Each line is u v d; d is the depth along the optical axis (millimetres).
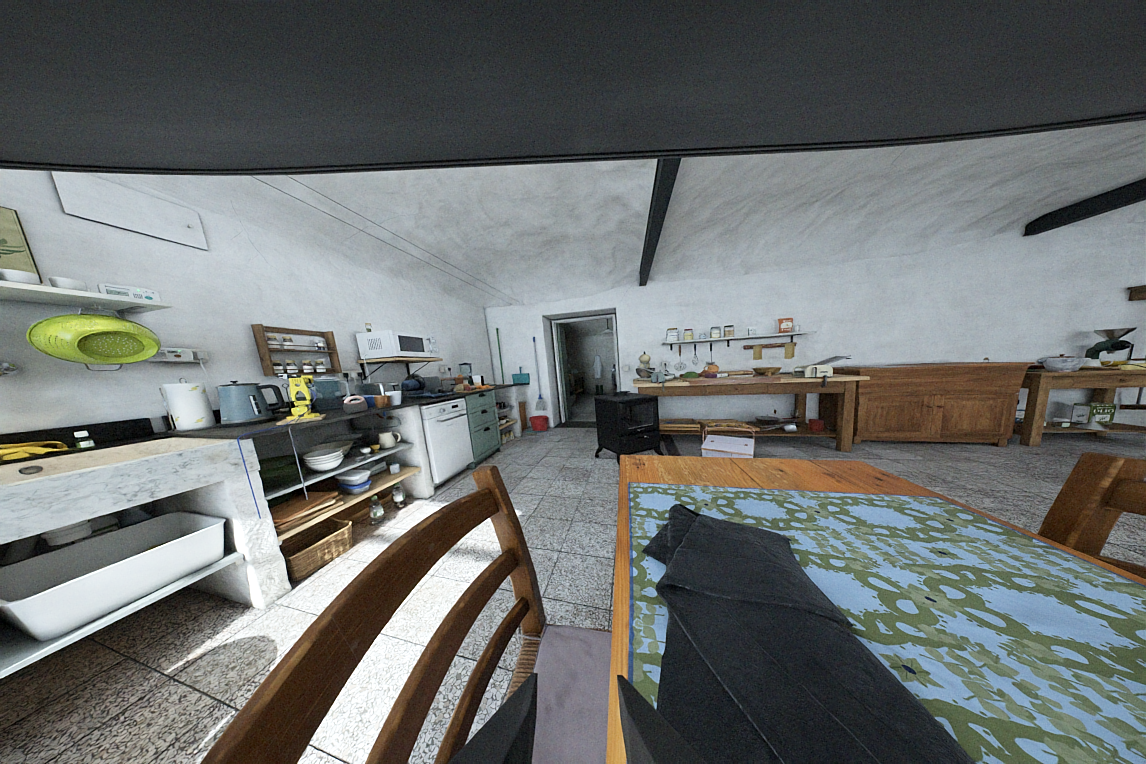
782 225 2422
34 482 630
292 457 1454
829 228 2426
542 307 3492
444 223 2105
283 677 182
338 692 207
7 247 870
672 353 3167
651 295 3122
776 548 341
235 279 1377
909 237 2416
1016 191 1992
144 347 995
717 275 2906
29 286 793
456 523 390
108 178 1053
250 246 1439
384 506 1748
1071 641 237
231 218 1375
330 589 1084
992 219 2230
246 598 1023
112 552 902
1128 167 1733
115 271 1057
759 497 506
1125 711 191
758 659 226
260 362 1454
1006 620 258
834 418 2651
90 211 1008
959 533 380
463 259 2700
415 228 2067
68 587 679
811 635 237
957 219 2256
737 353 2987
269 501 1255
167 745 638
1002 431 2135
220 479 910
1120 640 236
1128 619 253
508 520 482
